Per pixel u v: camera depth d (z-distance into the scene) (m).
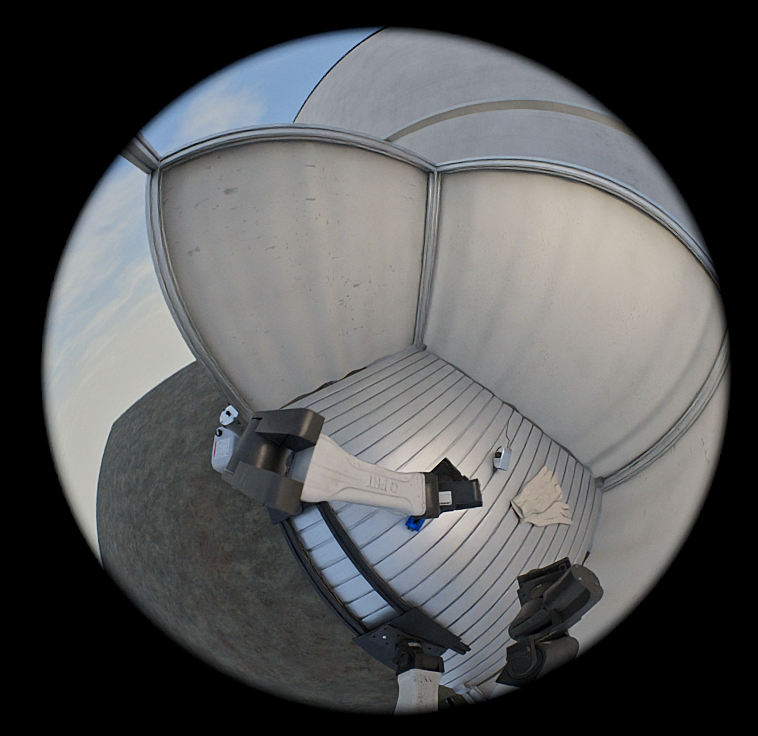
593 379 0.305
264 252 0.322
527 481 0.387
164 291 0.150
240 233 0.249
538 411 0.539
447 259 0.626
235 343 0.394
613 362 0.225
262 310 0.416
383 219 0.468
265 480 0.088
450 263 0.625
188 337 0.254
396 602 0.155
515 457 0.465
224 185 0.128
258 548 0.581
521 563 0.183
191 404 1.476
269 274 0.368
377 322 0.759
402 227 0.522
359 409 0.651
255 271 0.339
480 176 0.296
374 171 0.320
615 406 0.234
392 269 0.627
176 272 0.171
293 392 0.661
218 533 0.534
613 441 0.232
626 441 0.179
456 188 0.395
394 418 0.621
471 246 0.506
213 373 0.353
